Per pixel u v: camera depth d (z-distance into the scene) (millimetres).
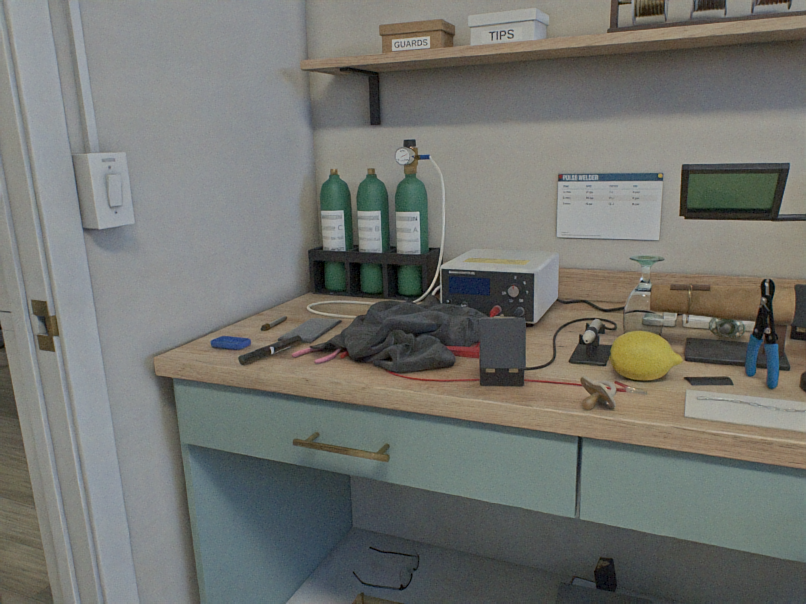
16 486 2573
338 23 1578
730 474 842
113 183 1058
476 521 1745
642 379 987
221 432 1178
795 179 1282
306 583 1675
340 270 1611
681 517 881
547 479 945
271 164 1522
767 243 1328
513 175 1498
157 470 1256
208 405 1175
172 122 1228
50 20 986
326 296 1605
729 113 1300
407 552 1787
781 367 1020
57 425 1079
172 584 1317
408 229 1506
